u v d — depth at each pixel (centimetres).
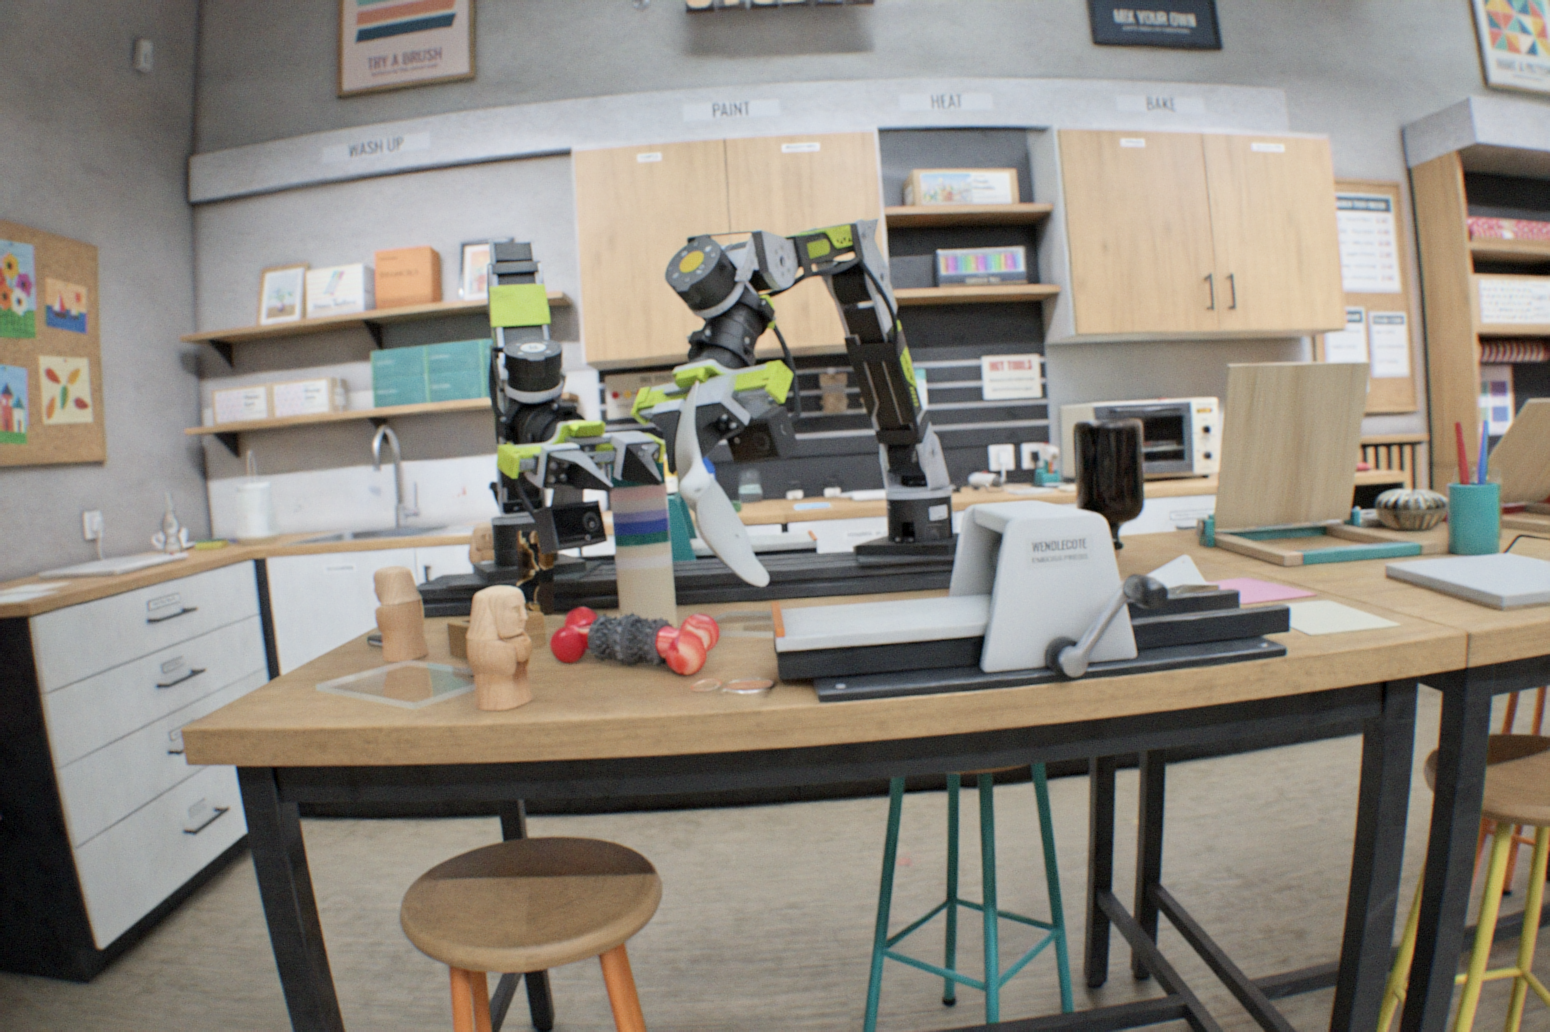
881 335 120.2
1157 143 298.1
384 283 312.2
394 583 101.7
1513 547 120.1
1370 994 84.6
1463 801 82.9
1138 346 335.6
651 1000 182.7
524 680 82.5
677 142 296.0
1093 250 300.9
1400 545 121.5
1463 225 303.1
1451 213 308.9
